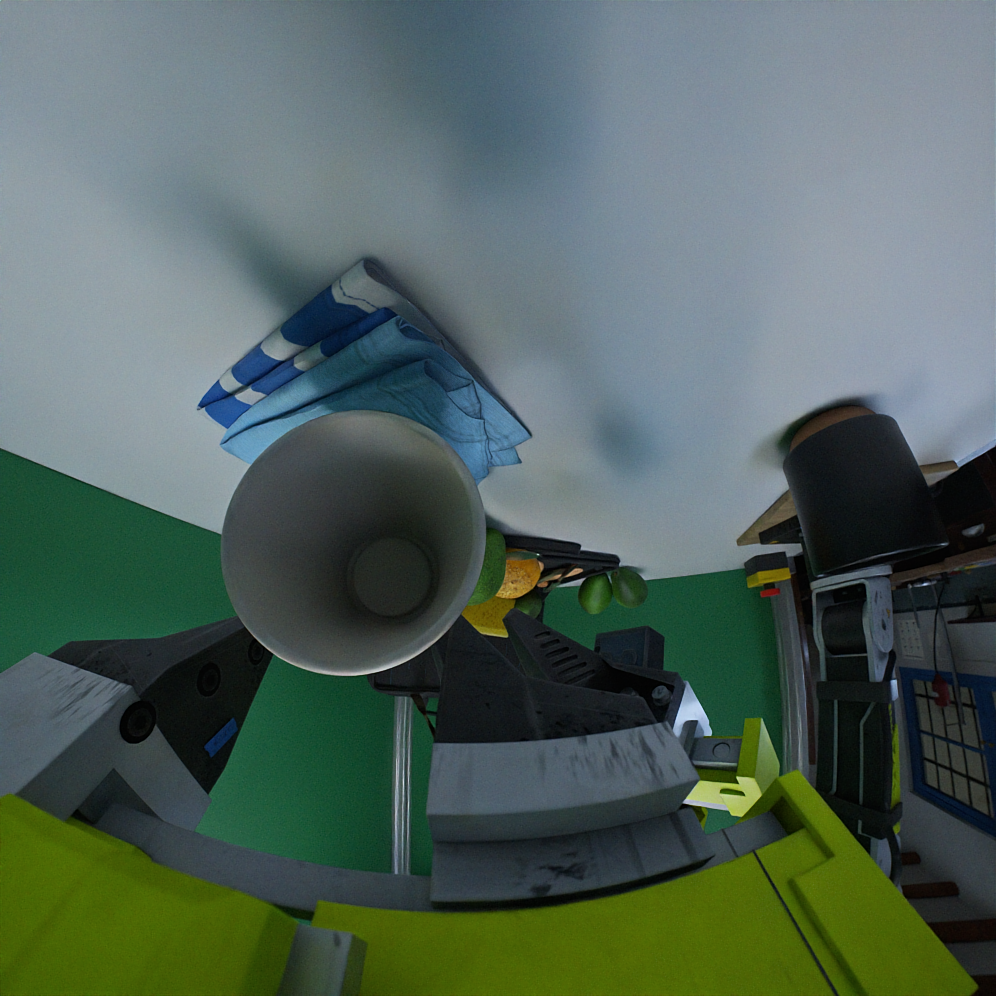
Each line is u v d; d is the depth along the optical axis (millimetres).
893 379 109
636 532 376
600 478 250
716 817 448
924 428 137
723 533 379
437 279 104
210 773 50
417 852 636
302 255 90
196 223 70
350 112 51
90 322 91
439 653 153
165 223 66
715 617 620
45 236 53
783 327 103
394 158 64
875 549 105
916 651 1127
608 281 101
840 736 188
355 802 585
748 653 560
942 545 91
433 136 59
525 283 105
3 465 182
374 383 129
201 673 55
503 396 167
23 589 192
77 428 167
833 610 242
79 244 61
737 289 93
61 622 223
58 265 64
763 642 553
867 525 111
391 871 600
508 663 68
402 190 73
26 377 109
